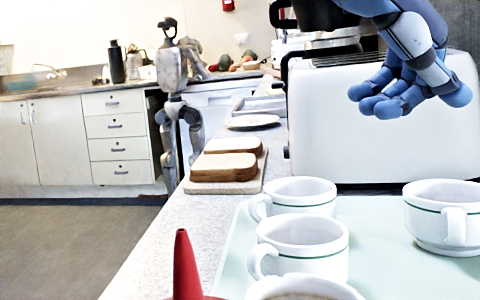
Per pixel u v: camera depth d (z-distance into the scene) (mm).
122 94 3459
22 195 4036
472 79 637
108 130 3560
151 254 590
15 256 2846
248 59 3244
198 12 3700
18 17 4295
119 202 3583
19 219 3505
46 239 3047
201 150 3082
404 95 355
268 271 446
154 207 3370
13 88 4455
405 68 362
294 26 1079
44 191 3944
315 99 703
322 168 714
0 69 4475
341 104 685
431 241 483
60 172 3792
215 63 3732
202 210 717
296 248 417
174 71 2984
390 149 671
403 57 322
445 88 327
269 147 1040
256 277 428
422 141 655
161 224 684
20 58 4374
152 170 3494
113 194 3710
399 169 671
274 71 2068
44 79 4312
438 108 642
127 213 3323
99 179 3674
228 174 792
